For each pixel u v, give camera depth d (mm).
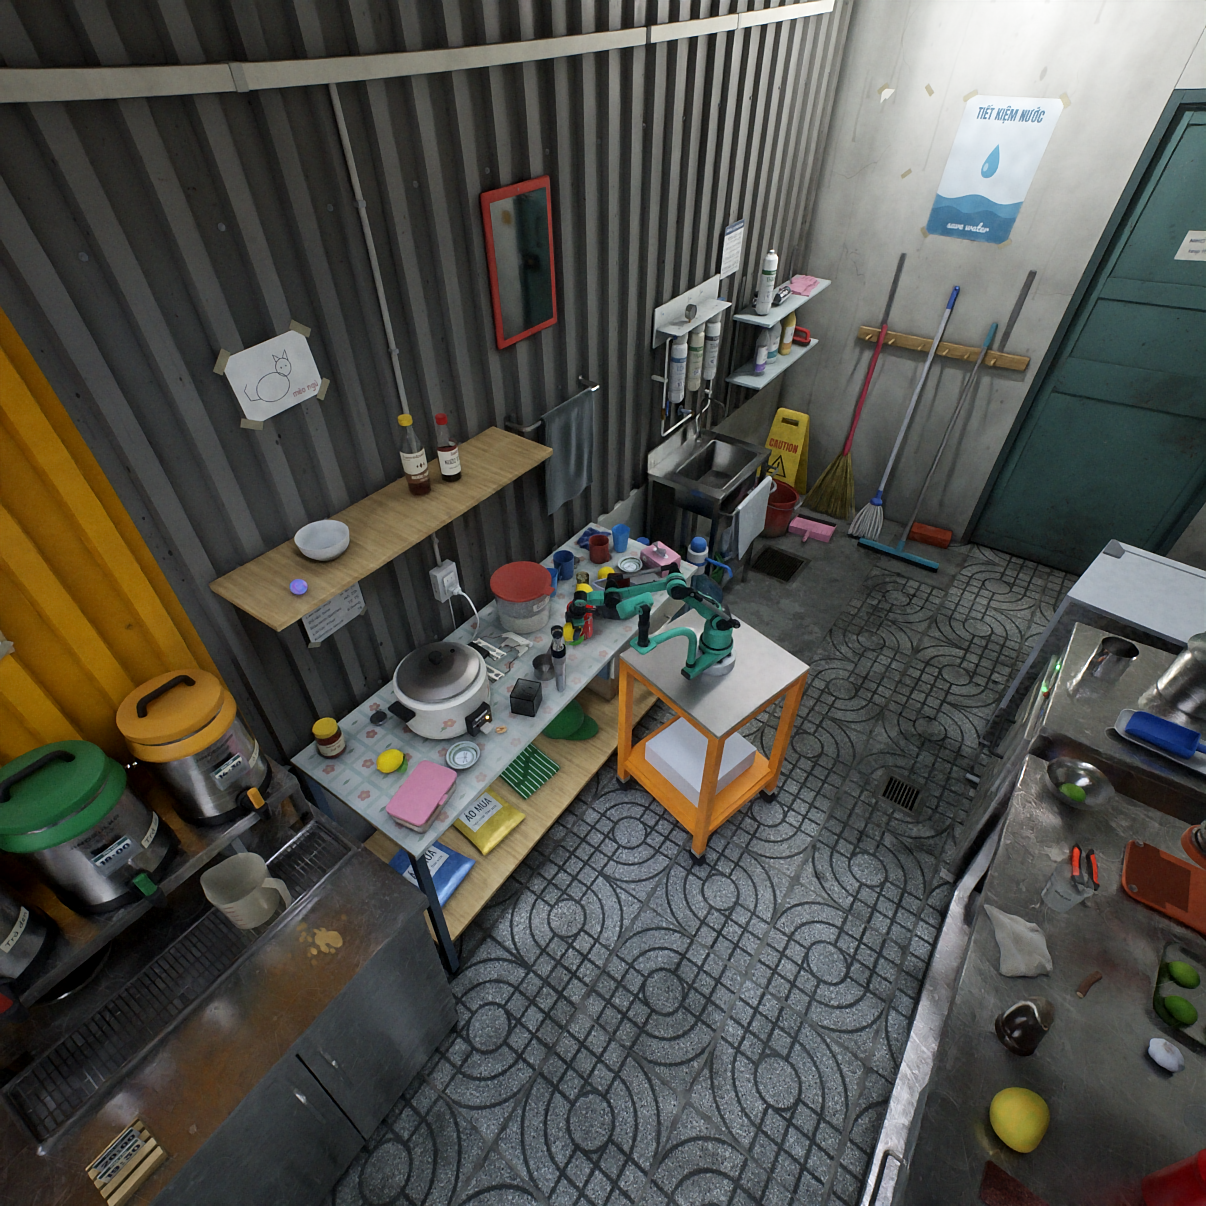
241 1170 1513
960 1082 1410
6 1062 1468
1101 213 3040
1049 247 3186
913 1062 2017
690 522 3904
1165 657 2174
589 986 2324
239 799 1593
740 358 3645
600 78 2078
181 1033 1486
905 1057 2025
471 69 1722
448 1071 2160
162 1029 1471
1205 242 2952
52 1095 1420
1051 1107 1388
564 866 2626
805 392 4179
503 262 1975
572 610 2165
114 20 1189
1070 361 3387
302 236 1509
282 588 1617
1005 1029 1451
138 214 1292
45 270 1204
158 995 1521
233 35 1310
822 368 4041
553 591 2538
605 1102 2101
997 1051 1449
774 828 2743
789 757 2992
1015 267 3288
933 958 2219
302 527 1780
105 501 1420
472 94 1747
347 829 2425
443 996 2007
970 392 3667
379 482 1927
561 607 2520
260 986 1544
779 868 2623
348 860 1734
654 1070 2157
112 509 1435
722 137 2684
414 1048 1982
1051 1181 1313
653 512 3335
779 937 2440
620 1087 2127
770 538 4174
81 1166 1346
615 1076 2146
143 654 1605
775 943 2425
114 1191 1303
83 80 1147
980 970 1557
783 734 2523
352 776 1987
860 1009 2283
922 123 3211
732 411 3805
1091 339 3305
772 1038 2220
